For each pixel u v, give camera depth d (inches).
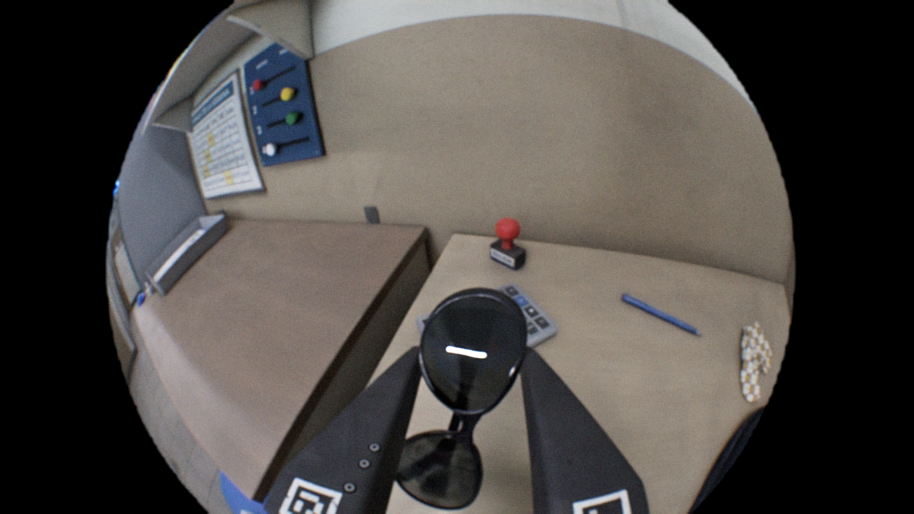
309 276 18.56
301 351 13.42
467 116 16.06
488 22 11.74
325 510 2.21
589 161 15.30
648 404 9.11
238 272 20.14
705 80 8.04
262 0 7.13
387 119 17.60
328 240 22.18
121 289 53.36
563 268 16.70
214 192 28.37
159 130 17.46
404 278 20.08
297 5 10.83
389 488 3.29
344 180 21.86
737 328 10.23
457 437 5.02
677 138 11.91
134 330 52.23
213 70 16.69
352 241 21.57
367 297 16.37
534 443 3.60
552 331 12.59
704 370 9.29
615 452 2.83
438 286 16.56
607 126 13.55
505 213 19.47
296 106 17.84
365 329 15.98
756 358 7.29
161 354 12.48
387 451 3.48
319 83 16.82
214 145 23.10
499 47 12.67
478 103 15.33
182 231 28.37
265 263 20.66
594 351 11.87
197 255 23.35
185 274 21.44
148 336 13.86
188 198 28.45
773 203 8.77
